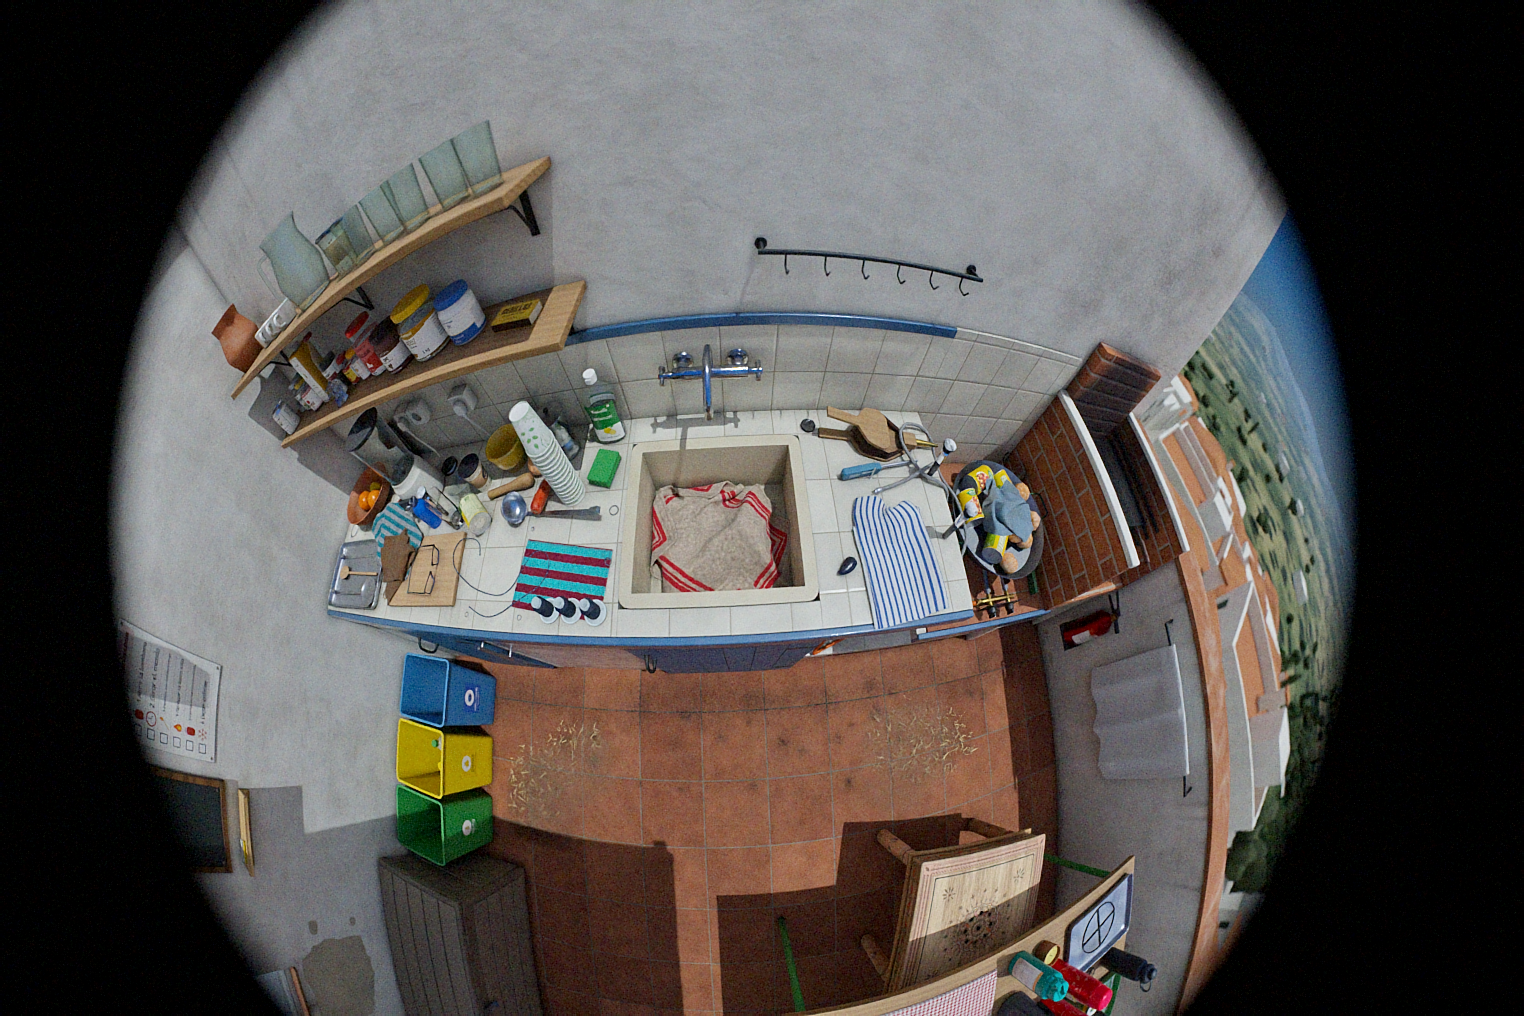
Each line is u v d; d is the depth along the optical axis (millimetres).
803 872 1243
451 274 592
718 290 757
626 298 754
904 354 897
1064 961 392
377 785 888
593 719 1548
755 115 427
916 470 1006
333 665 821
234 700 326
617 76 343
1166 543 765
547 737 1502
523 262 624
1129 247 437
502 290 669
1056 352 802
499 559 918
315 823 500
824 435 1046
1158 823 535
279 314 340
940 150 436
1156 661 748
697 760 1477
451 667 1258
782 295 772
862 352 901
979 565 1058
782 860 1273
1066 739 1263
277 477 607
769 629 835
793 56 329
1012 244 569
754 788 1420
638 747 1499
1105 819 842
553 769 1438
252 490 494
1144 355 706
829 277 726
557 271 663
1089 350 771
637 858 1278
